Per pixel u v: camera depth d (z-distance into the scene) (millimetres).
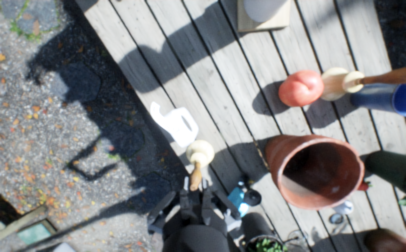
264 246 345
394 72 218
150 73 351
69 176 1372
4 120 1259
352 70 331
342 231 443
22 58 1125
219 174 411
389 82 226
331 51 323
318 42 320
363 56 323
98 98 1176
